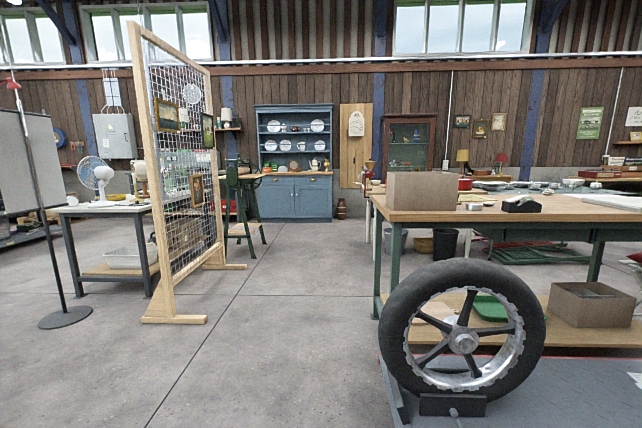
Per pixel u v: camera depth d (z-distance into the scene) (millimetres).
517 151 4902
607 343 1428
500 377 1049
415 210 1365
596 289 1727
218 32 4566
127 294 2406
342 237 3995
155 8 4717
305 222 4900
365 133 4917
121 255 2395
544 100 4716
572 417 1048
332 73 4759
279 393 1391
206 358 1636
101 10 4763
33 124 1858
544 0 4413
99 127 4934
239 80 4839
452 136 4897
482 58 4605
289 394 1384
